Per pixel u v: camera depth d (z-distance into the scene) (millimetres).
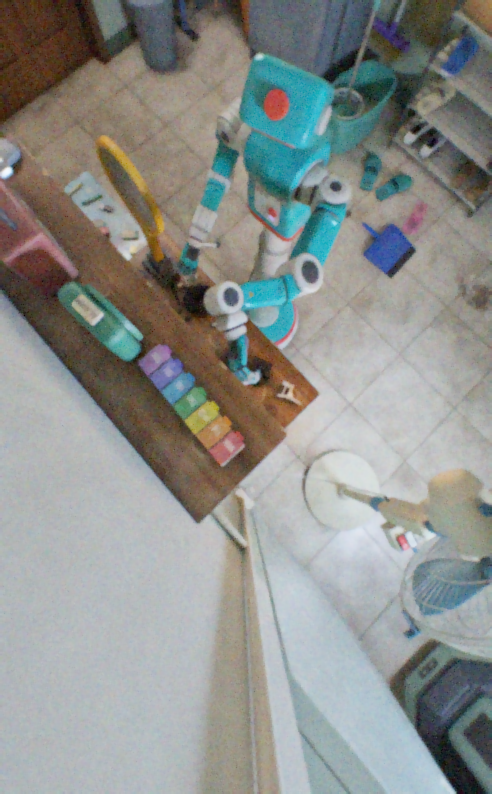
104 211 1673
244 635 384
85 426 460
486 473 1900
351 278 2108
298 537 1838
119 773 150
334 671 704
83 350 617
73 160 2254
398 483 1889
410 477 1895
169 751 181
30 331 592
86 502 306
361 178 2234
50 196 673
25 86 2242
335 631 1104
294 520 1853
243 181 2228
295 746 295
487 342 2036
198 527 559
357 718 593
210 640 309
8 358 409
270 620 510
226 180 1084
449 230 2168
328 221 810
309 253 777
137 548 323
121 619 228
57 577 207
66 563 223
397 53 2108
